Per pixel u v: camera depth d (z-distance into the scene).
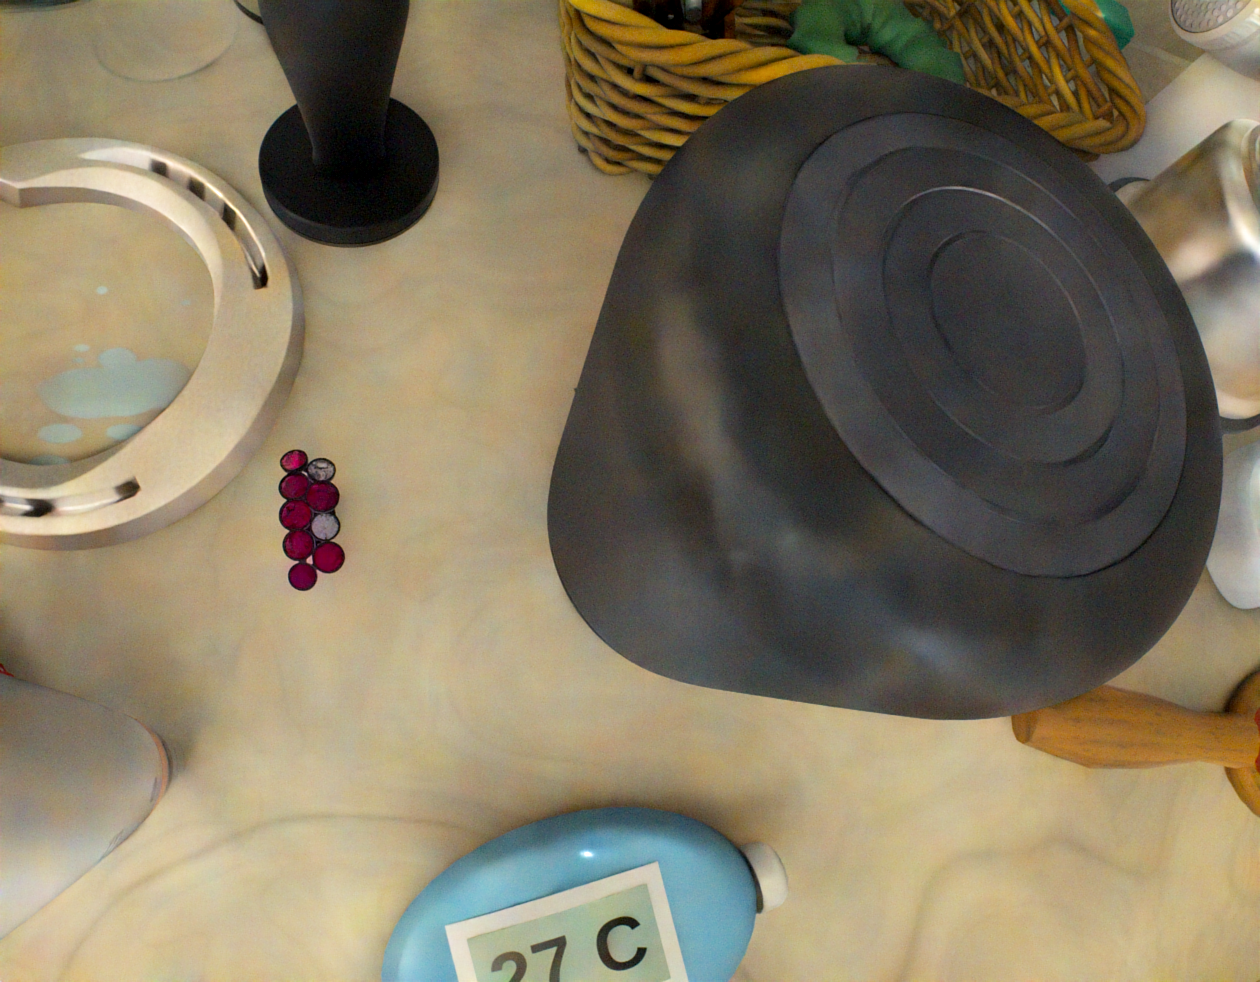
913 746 0.213
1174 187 0.175
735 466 0.076
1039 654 0.075
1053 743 0.207
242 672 0.182
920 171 0.092
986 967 0.196
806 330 0.080
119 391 0.196
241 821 0.171
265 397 0.194
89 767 0.097
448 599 0.199
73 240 0.207
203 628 0.184
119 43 0.231
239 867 0.168
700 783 0.197
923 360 0.083
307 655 0.187
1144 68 0.364
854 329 0.082
